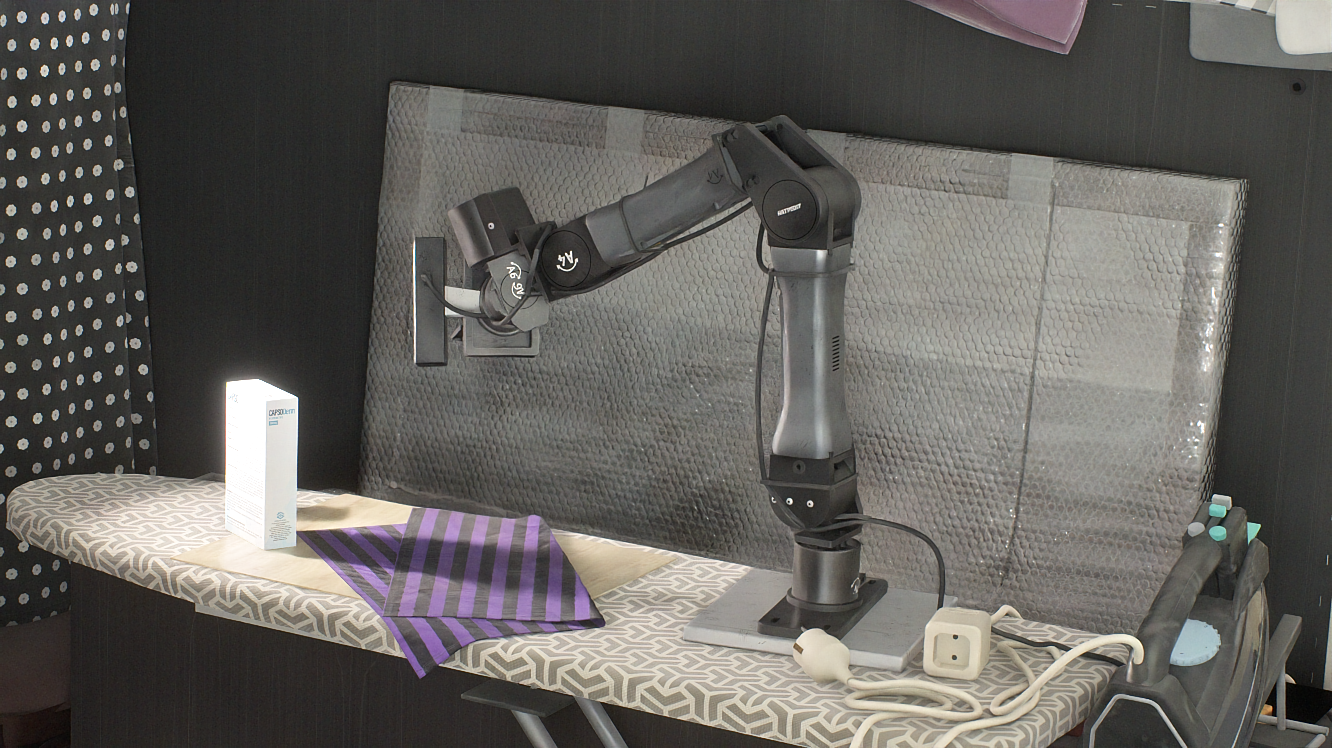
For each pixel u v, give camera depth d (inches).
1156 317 126.66
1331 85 123.44
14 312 141.01
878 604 109.06
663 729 119.56
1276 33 122.91
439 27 143.99
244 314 152.93
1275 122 124.86
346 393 150.67
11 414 142.00
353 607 107.88
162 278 155.01
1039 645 106.12
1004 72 130.32
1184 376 126.00
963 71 131.24
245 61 149.95
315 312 150.71
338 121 147.90
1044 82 129.51
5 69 137.99
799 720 98.82
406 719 125.67
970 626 102.18
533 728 110.13
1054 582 129.70
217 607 110.88
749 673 102.45
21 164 139.69
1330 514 126.68
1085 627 129.16
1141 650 94.00
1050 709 100.14
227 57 150.43
